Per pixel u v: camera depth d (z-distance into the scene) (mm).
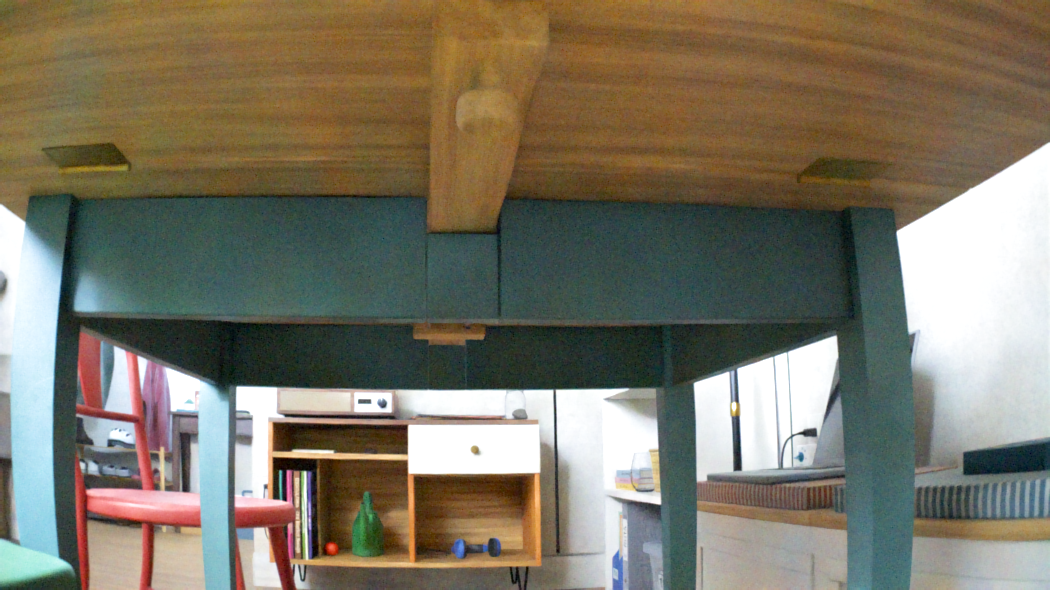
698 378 985
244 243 530
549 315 544
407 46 346
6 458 2719
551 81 385
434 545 2893
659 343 1109
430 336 957
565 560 2947
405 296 535
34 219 499
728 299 563
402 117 423
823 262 580
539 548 2562
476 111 303
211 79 363
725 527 1262
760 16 319
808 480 1114
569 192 552
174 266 519
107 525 4208
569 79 383
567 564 2942
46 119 381
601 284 554
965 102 386
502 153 418
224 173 493
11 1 255
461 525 2925
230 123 417
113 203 523
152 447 4616
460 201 494
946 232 1190
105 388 4718
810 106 408
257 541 2822
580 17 325
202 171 487
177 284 517
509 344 1083
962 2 286
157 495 1296
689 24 329
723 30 333
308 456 2540
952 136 436
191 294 516
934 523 646
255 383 1027
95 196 518
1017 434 965
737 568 1193
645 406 2629
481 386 1065
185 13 300
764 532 1101
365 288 533
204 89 373
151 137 426
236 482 4740
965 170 494
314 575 2812
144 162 465
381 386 1048
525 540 2852
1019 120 400
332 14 315
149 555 1334
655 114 424
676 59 361
